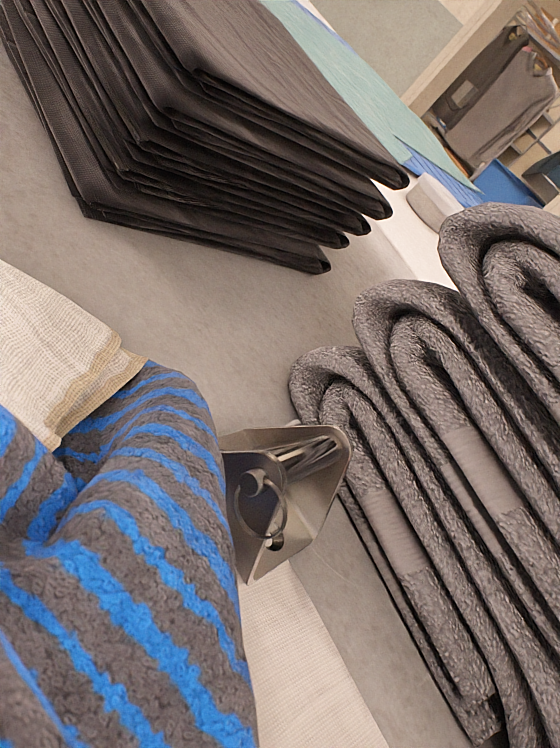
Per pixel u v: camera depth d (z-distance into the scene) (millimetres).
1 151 269
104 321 242
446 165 1234
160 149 270
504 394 232
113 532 130
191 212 330
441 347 246
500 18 2805
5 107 294
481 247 254
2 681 90
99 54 278
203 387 258
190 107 257
